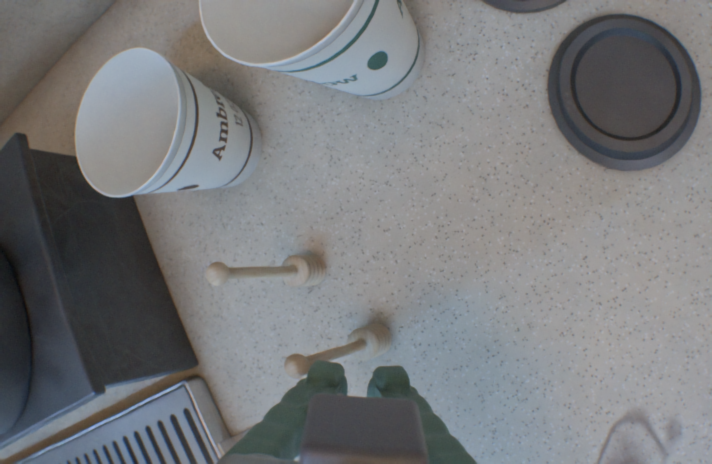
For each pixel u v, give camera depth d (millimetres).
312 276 371
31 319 350
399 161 371
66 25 485
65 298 341
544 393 324
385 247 372
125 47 482
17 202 362
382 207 374
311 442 136
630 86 298
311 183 396
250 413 407
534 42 337
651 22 300
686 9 296
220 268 293
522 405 329
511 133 342
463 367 346
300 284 367
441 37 363
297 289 396
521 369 331
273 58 311
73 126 505
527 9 334
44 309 344
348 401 162
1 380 322
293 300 397
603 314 313
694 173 294
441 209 358
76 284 360
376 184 376
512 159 341
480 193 348
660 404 293
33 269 351
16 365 333
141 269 426
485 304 343
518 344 333
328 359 300
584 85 310
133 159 380
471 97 353
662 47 287
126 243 426
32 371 349
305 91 402
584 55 310
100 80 344
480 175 349
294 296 397
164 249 447
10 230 365
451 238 354
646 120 294
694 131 294
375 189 377
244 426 409
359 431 144
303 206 397
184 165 331
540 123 334
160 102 389
